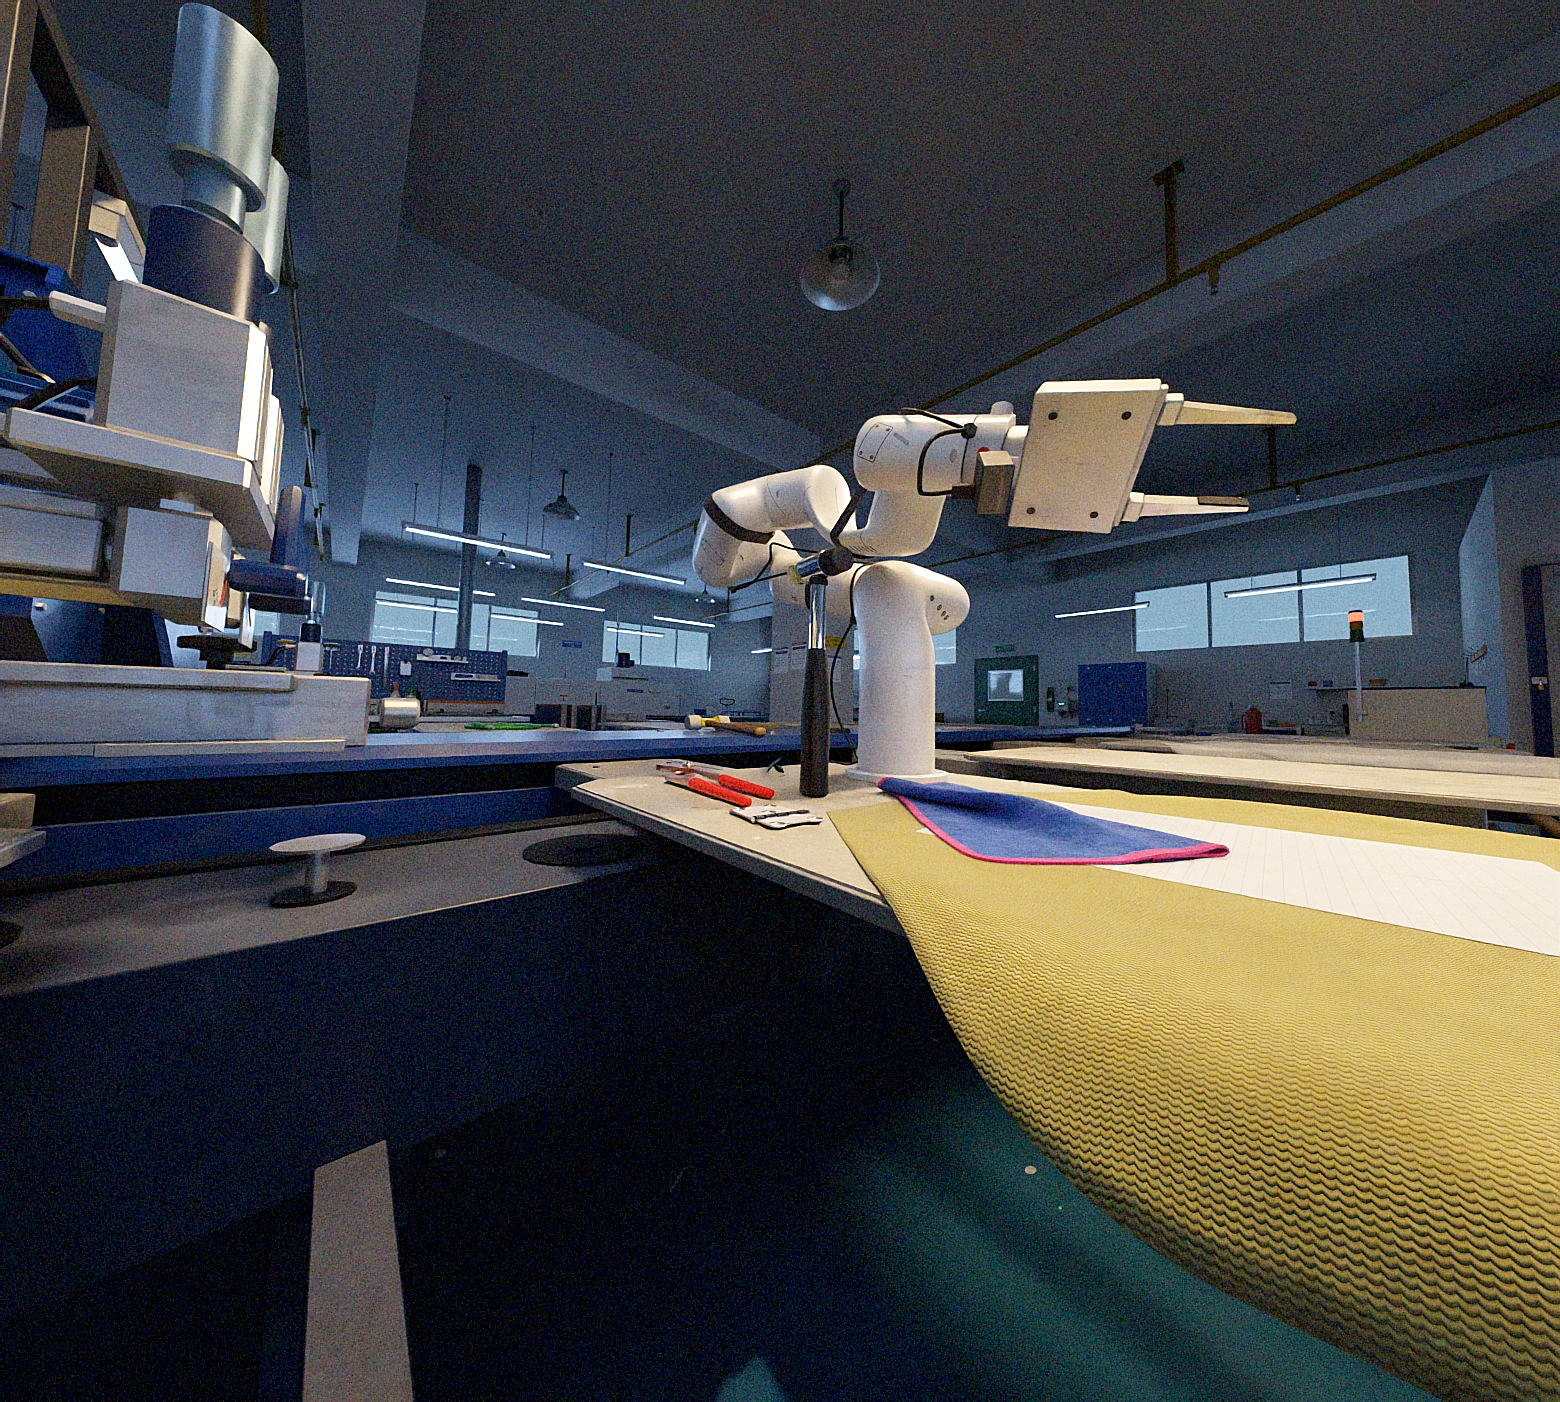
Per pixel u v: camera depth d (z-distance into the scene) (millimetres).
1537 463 3651
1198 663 7310
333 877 461
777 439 4817
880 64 2198
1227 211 2806
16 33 622
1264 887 253
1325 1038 130
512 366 3438
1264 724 6662
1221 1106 119
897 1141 1005
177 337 255
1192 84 2246
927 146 2512
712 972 551
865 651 645
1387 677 5981
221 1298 720
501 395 4608
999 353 3772
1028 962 168
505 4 2032
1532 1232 91
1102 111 2353
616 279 3331
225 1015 322
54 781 580
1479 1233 93
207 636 386
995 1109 1091
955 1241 817
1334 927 207
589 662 11269
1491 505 3851
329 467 4973
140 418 246
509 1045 424
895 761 610
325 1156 350
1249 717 4983
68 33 2147
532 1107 1072
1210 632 7286
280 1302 375
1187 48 2125
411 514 7572
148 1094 301
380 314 2995
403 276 2985
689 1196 883
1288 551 6681
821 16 2049
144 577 249
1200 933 198
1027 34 2091
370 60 1809
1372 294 3333
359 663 3673
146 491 268
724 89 2297
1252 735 2570
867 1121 1052
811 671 505
